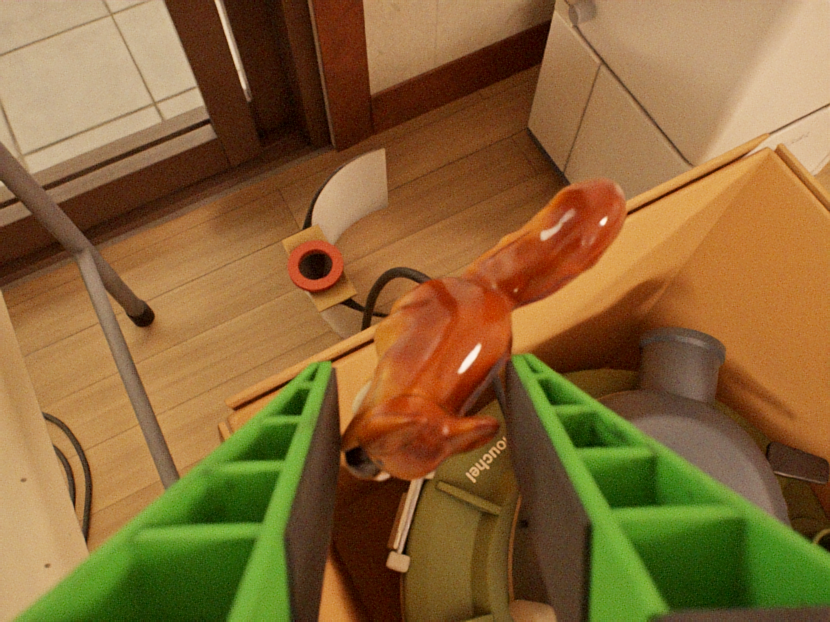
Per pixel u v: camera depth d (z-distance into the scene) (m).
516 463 0.126
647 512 0.077
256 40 0.865
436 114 1.042
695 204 0.500
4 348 0.247
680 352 0.534
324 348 0.893
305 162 1.007
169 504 0.083
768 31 0.539
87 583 0.069
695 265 0.618
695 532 0.077
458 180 0.995
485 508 0.538
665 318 0.704
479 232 0.961
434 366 0.127
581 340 0.690
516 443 0.125
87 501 0.809
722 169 0.477
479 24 0.945
